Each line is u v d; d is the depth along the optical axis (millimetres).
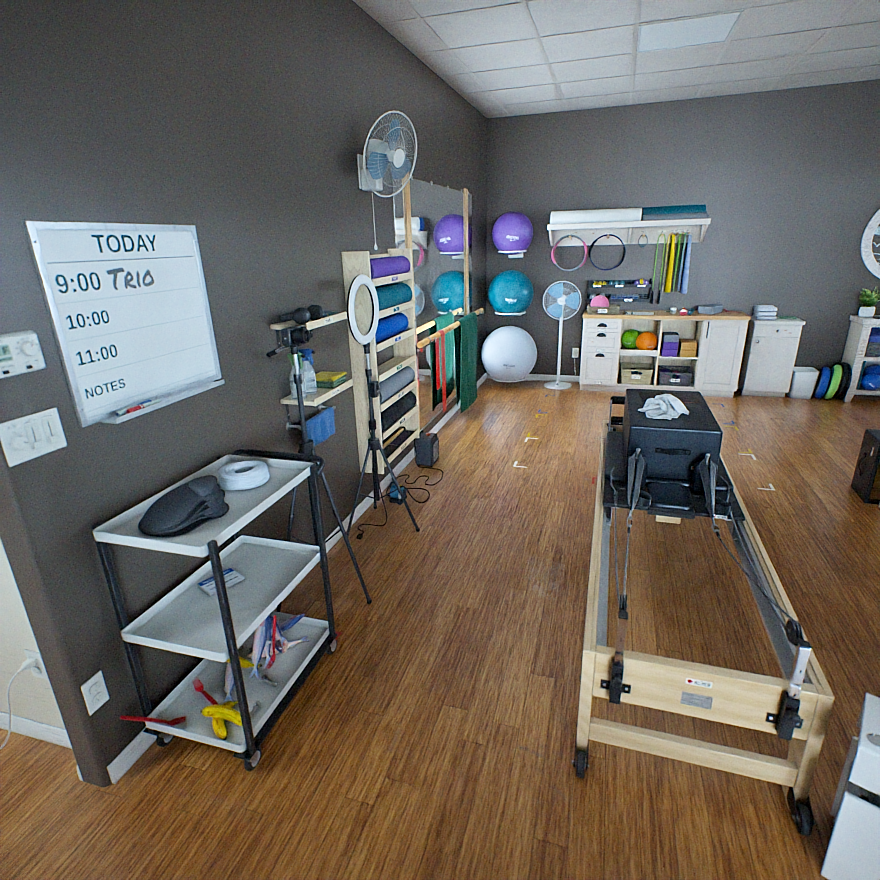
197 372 2048
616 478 2806
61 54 1494
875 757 1351
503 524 3396
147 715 1897
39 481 1518
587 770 1831
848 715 2018
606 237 6008
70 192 1542
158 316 1854
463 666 2282
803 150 5288
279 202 2473
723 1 3163
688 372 6104
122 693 1848
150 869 1585
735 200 5574
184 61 1897
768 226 5569
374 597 2737
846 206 5338
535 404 5800
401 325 3636
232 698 1995
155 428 1890
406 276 3567
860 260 5450
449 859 1583
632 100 5415
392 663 2309
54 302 1506
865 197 5275
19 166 1411
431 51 3811
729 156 5467
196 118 1966
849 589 2710
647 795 1747
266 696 1998
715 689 1619
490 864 1568
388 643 2423
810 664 1643
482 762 1867
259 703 1942
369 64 3218
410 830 1662
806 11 3363
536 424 5183
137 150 1741
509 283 5987
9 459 1433
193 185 1974
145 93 1755
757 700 1591
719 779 1793
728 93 5277
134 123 1724
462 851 1603
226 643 1732
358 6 3042
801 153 5299
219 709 1855
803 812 1612
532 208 6142
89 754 1782
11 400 1432
